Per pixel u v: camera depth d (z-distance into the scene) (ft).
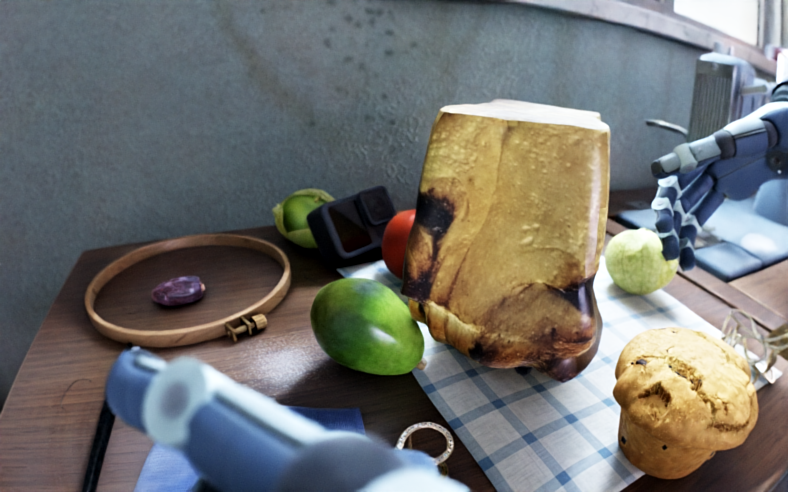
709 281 1.224
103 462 0.615
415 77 1.744
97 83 1.342
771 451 0.601
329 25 1.553
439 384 0.847
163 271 1.250
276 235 1.504
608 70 2.033
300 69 1.587
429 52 1.720
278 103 1.611
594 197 0.594
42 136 1.328
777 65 2.405
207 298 1.121
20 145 1.303
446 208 0.677
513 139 0.620
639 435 0.598
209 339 0.956
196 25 1.393
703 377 0.542
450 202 0.672
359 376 0.870
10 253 1.427
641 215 1.699
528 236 0.649
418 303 0.752
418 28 1.665
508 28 1.782
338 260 1.250
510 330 0.675
